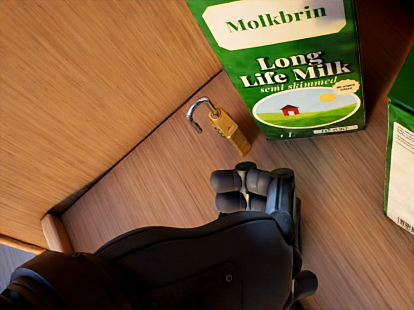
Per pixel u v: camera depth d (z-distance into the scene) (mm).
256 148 399
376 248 337
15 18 277
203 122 426
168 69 397
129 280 152
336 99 320
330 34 252
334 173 367
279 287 184
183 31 374
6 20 274
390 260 331
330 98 319
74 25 309
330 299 338
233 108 419
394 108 174
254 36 257
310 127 364
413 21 382
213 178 237
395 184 255
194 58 406
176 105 439
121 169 442
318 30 249
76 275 133
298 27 247
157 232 164
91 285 132
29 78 317
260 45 264
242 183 237
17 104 327
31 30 291
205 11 239
